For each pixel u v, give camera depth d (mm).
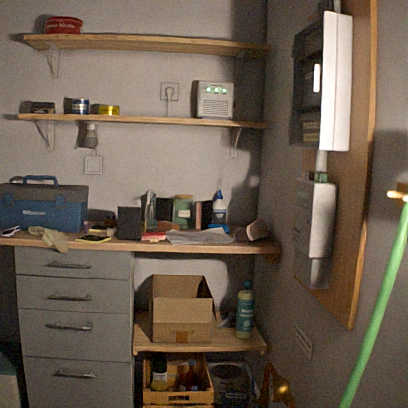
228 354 2272
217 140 2128
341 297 1142
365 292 1041
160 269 2169
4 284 2073
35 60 1964
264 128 1966
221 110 1980
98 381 1742
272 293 1865
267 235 1920
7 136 1991
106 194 2090
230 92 1975
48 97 1996
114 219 2005
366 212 1050
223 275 2214
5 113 1976
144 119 1854
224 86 1969
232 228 2100
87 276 1683
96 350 1724
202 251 1715
